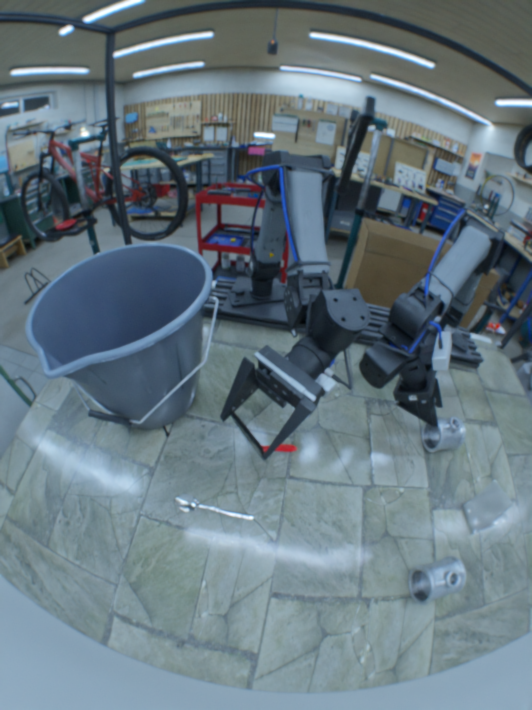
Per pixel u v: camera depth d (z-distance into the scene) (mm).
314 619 274
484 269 399
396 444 505
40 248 2716
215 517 384
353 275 1280
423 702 101
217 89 3560
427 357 415
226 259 2047
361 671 201
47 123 2212
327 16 1146
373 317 740
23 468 362
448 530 370
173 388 391
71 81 2121
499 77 1046
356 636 249
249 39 1899
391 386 616
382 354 403
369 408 566
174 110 3835
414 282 1166
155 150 1288
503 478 438
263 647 238
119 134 4063
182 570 314
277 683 191
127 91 3462
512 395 626
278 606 289
